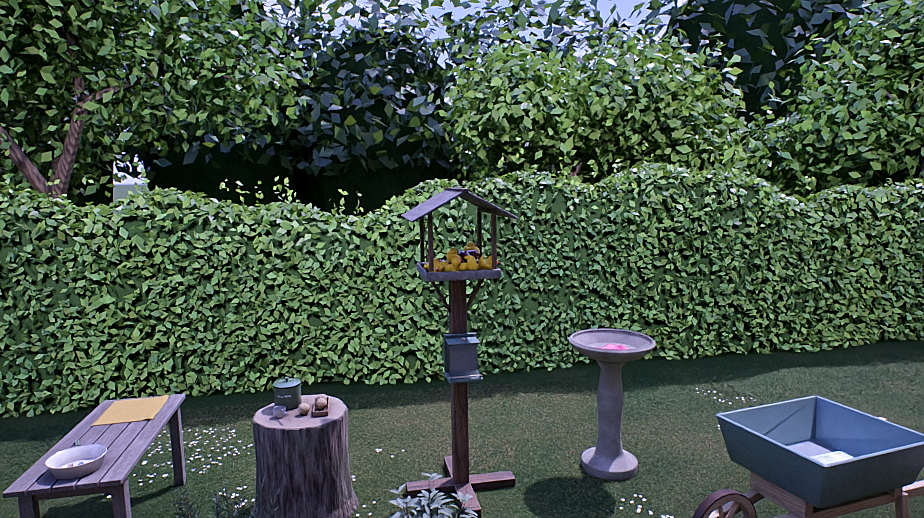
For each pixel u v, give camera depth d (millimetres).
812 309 5597
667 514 2987
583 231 5228
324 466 2910
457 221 4977
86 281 4519
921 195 5924
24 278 4450
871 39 7646
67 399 4501
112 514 3096
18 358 4487
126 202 4576
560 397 4581
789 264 5633
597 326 5281
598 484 3279
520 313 5247
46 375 4535
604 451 3405
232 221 4610
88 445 2627
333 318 4797
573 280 5276
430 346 4878
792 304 5605
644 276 5398
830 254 5717
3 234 4330
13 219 4419
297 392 3085
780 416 2972
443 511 1564
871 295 5748
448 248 4974
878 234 5674
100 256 4465
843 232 5726
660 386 4796
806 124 7129
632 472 3355
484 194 5129
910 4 7381
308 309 4763
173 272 4610
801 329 5630
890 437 2725
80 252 4408
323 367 4910
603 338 3553
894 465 2513
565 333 5340
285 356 4910
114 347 4553
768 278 5419
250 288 4742
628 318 5489
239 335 4712
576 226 5218
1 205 4309
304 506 2893
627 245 5280
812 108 8031
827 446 2951
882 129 6944
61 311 4413
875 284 5906
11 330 4452
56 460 2541
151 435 2851
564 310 5213
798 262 5558
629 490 3220
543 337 5215
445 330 5058
